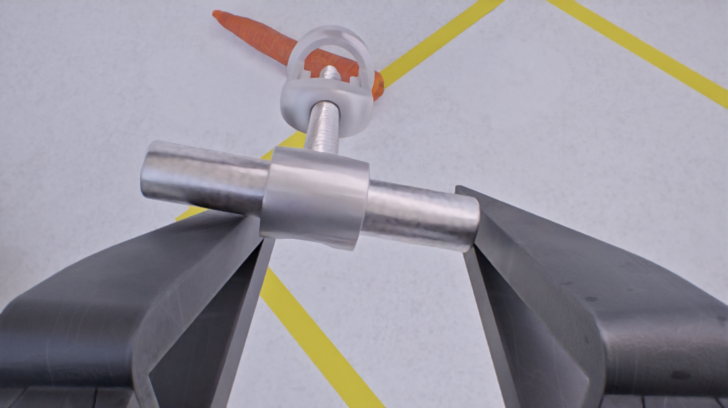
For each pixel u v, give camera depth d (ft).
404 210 0.368
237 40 1.533
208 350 0.365
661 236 1.178
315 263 1.191
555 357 0.359
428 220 0.370
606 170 1.264
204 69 1.486
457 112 1.369
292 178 0.350
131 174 1.331
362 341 1.102
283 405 1.051
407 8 1.558
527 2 1.542
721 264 1.141
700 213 1.199
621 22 1.485
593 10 1.513
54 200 1.307
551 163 1.282
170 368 0.357
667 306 0.245
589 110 1.350
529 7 1.533
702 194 1.221
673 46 1.434
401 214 0.368
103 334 0.236
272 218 0.352
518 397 0.340
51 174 1.344
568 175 1.263
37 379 0.238
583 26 1.486
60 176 1.339
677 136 1.299
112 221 1.270
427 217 0.370
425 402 1.040
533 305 0.306
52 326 0.238
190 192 0.357
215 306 0.388
